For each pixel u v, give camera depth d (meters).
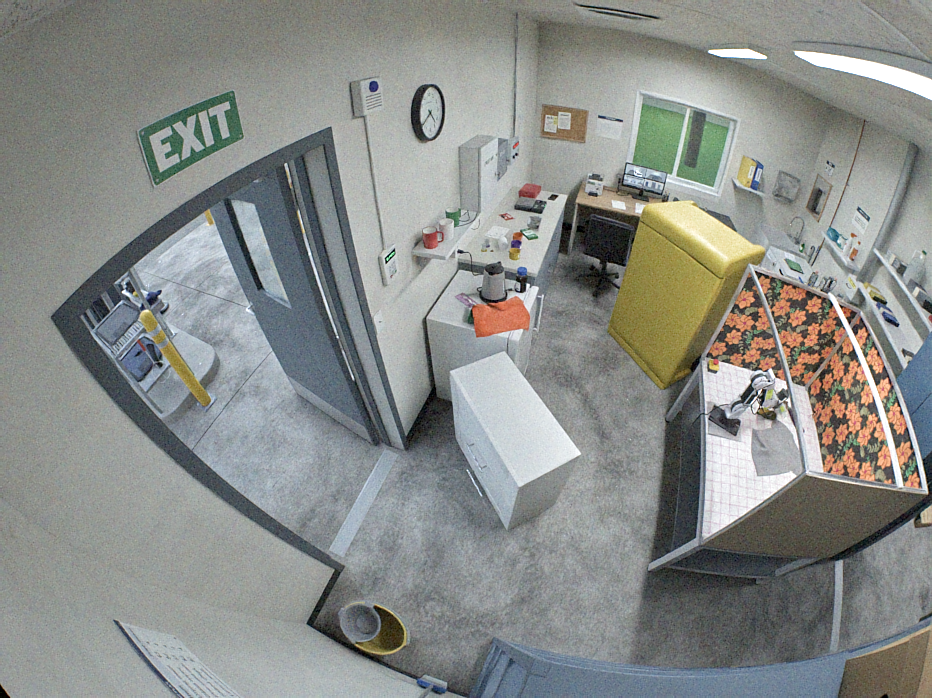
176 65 0.463
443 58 1.568
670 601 1.630
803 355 1.765
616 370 2.995
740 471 1.536
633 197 3.888
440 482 2.317
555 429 1.748
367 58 1.072
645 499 2.162
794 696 0.229
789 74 1.701
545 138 4.006
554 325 3.400
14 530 0.178
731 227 3.459
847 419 1.333
